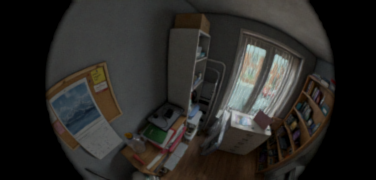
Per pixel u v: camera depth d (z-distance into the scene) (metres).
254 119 1.133
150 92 0.751
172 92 0.956
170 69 0.846
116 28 0.301
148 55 0.605
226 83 1.354
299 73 0.651
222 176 0.863
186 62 0.742
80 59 0.171
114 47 0.342
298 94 0.738
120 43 0.367
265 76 1.201
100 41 0.249
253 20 0.795
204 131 1.898
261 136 0.894
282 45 0.704
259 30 0.819
